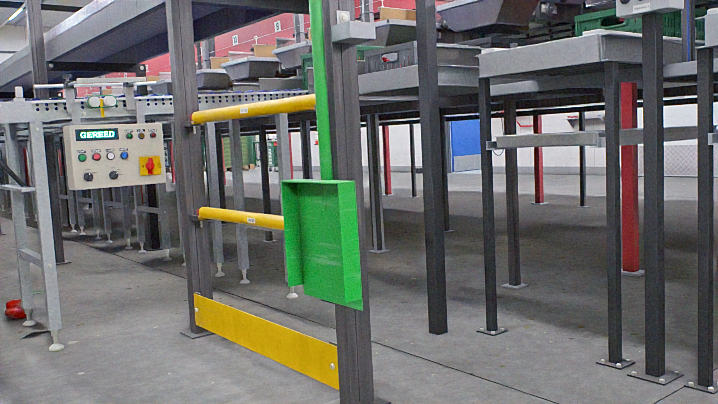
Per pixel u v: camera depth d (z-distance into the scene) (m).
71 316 2.904
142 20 3.672
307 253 1.778
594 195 6.886
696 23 2.397
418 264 3.680
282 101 1.899
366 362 1.763
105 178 2.407
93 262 4.296
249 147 18.770
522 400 1.755
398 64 2.642
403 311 2.709
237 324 2.225
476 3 2.924
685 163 8.547
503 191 7.873
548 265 3.474
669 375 1.862
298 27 4.557
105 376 2.107
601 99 3.760
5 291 3.513
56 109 2.406
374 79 2.690
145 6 2.856
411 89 3.065
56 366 2.230
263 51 5.038
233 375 2.058
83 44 3.650
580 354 2.087
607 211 1.948
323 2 1.657
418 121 7.521
